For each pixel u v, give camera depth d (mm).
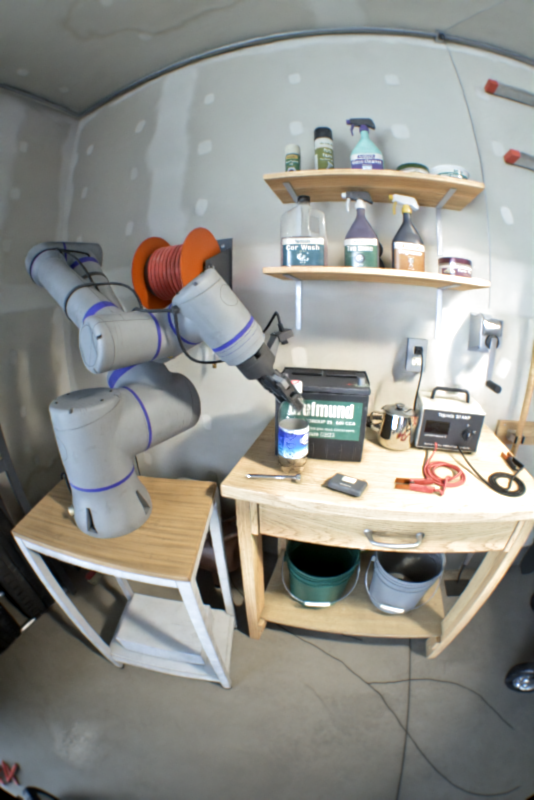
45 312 1275
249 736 446
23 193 915
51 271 535
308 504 575
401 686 588
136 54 636
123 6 301
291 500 584
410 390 987
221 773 287
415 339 897
